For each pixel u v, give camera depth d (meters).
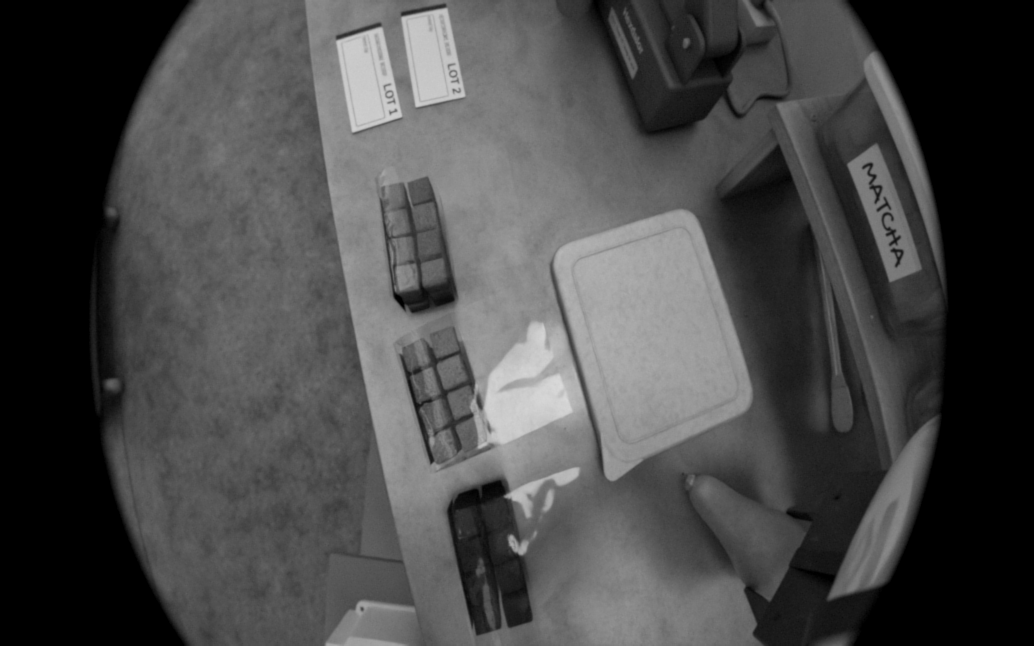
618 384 0.346
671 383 0.350
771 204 0.407
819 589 0.204
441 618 0.315
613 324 0.355
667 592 0.332
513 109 0.399
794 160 0.290
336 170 0.373
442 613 0.315
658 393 0.347
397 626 0.398
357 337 0.348
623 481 0.346
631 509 0.342
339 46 0.396
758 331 0.380
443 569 0.322
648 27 0.349
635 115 0.410
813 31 0.484
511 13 0.421
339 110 0.384
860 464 0.366
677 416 0.345
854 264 0.273
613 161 0.398
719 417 0.348
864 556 0.106
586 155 0.397
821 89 0.502
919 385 0.262
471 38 0.411
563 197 0.387
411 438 0.338
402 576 0.447
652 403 0.345
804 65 0.519
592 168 0.395
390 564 0.448
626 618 0.326
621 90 0.414
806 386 0.375
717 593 0.335
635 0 0.354
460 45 0.408
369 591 0.440
